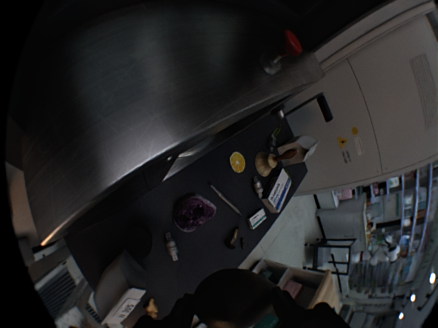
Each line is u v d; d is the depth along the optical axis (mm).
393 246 853
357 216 1640
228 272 114
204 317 81
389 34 288
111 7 67
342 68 552
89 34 57
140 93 84
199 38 123
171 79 100
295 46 132
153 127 86
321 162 843
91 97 62
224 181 459
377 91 458
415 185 1022
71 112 51
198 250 364
